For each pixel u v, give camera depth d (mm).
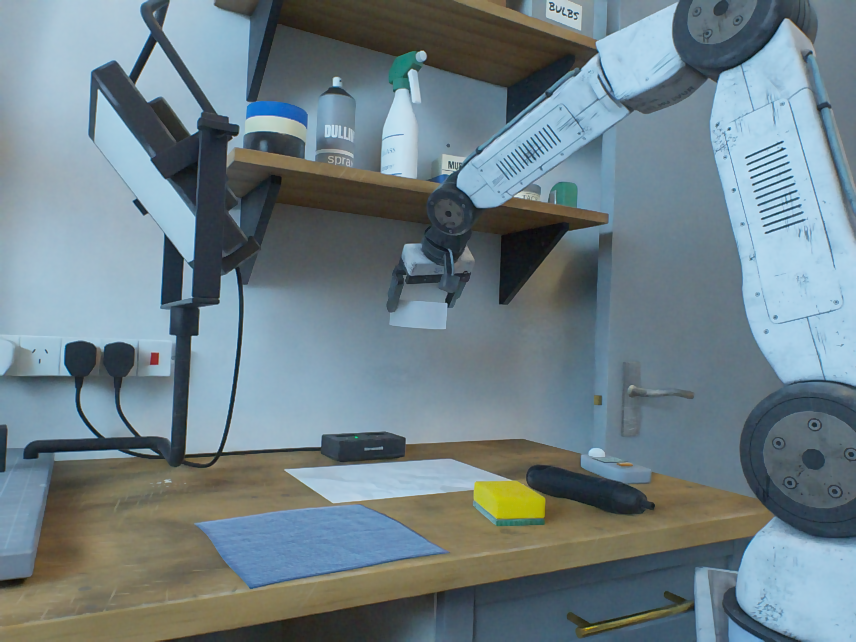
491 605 696
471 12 1072
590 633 696
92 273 1001
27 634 443
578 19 1214
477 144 1350
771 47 599
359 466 1019
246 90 1111
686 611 771
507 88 1380
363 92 1224
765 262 590
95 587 507
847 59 1640
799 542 528
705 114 1402
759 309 590
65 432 983
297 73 1161
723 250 1426
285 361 1149
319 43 1181
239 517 711
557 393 1453
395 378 1255
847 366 537
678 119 1364
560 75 1231
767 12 590
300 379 1163
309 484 882
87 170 998
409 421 1270
